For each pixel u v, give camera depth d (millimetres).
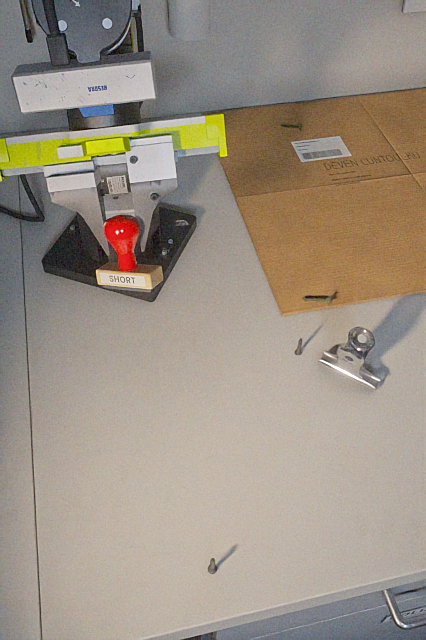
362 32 926
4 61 838
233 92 952
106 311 694
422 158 885
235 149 890
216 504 551
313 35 911
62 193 494
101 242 520
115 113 468
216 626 500
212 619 489
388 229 785
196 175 857
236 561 519
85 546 524
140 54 405
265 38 898
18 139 486
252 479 567
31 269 734
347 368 621
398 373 646
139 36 619
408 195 830
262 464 576
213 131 492
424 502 555
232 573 512
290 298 706
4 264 739
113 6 391
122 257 514
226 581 508
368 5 896
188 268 740
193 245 766
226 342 669
